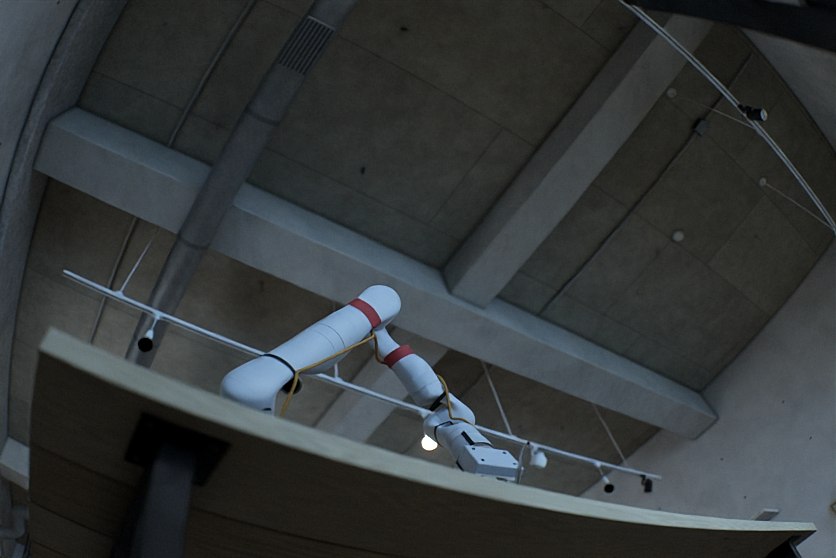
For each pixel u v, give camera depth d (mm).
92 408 448
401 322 3770
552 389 4976
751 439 4501
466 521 611
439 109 3434
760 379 4749
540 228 3610
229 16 2921
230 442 488
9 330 3740
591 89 3376
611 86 3176
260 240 3302
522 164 3713
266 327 4201
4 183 2613
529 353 4079
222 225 3214
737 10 392
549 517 634
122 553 538
